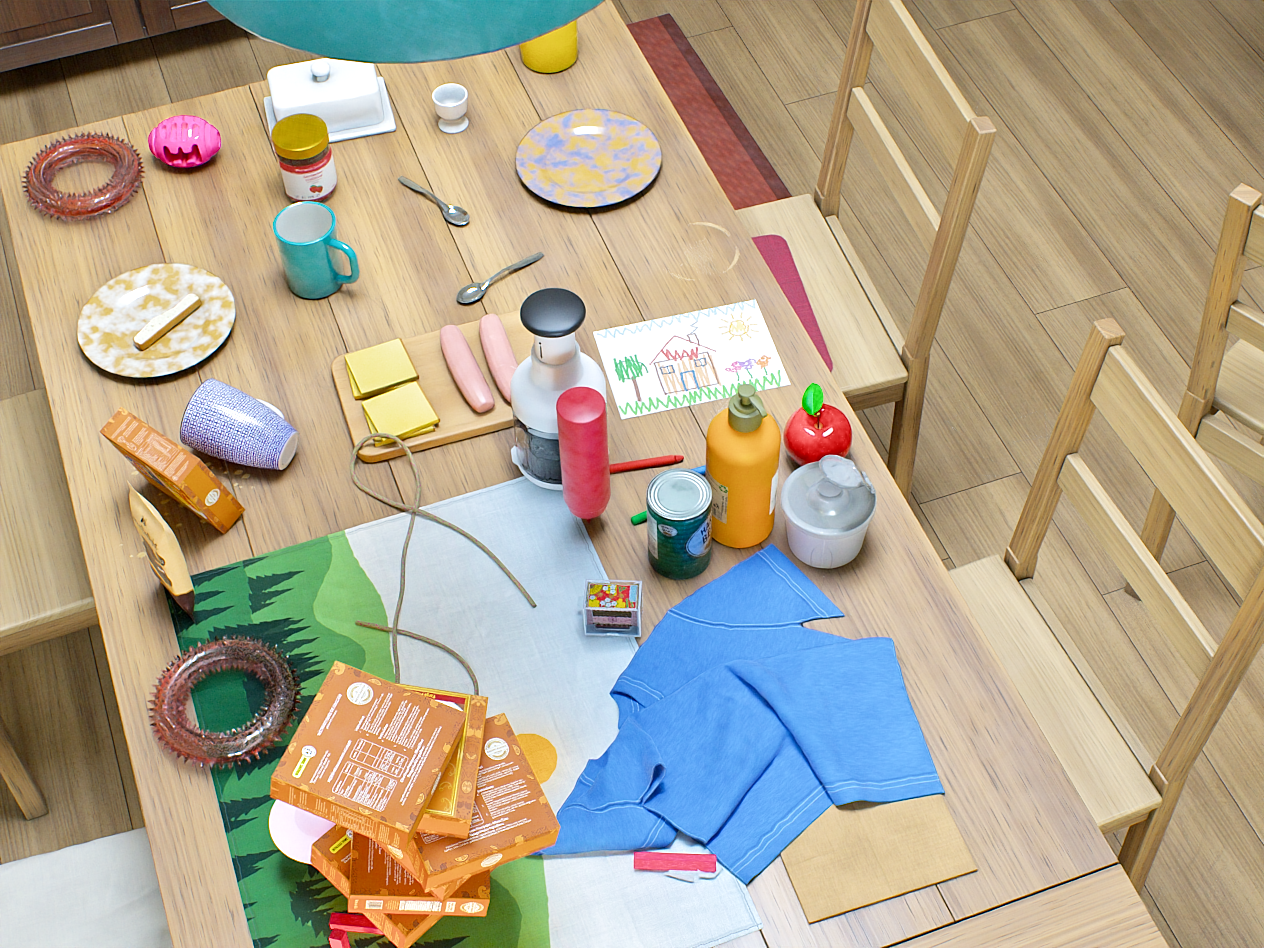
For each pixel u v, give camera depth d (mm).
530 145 2532
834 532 2125
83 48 3706
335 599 2084
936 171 3607
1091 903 1834
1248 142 3638
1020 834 1883
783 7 3937
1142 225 3500
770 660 2008
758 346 2310
